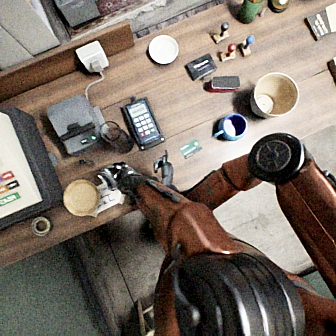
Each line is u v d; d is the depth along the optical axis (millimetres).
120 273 1665
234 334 133
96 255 1672
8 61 1672
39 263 1243
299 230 293
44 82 785
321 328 264
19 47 1593
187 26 803
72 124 668
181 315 182
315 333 264
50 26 1738
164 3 1762
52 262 1354
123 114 789
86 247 1676
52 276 1302
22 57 1691
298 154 305
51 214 774
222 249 195
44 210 694
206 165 779
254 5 715
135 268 1666
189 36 801
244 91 790
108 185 745
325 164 1695
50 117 669
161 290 461
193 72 775
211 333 148
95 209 748
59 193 740
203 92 791
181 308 185
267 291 158
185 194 506
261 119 785
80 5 1596
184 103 789
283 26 801
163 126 786
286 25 801
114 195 775
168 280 459
